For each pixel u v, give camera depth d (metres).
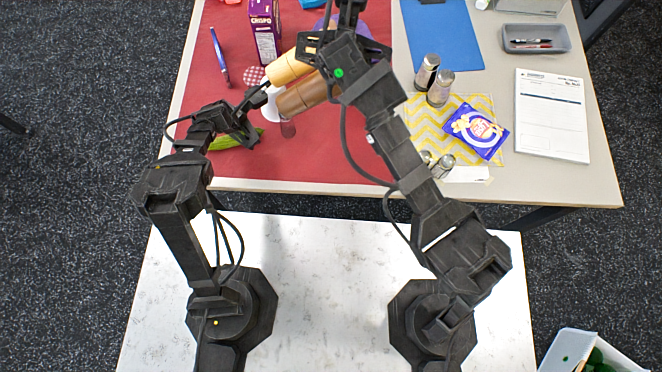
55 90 1.920
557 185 0.977
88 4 2.137
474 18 1.184
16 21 2.081
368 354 0.799
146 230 1.660
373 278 0.858
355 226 0.902
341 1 0.490
